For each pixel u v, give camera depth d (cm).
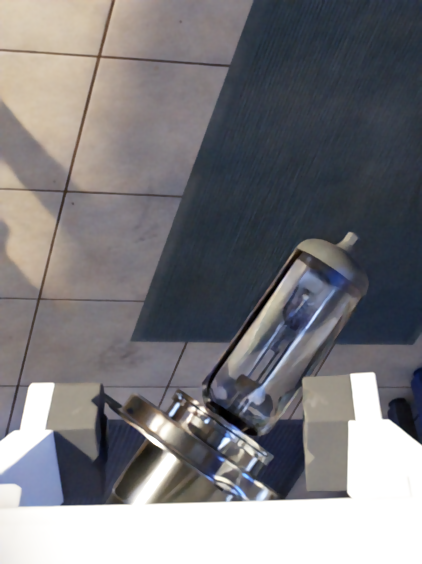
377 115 197.4
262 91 189.2
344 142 201.5
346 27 180.4
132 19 174.0
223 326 241.5
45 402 25.3
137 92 186.2
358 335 251.2
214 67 184.1
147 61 181.3
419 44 185.2
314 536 20.5
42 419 24.9
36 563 20.3
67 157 196.0
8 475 23.6
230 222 215.1
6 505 22.6
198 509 21.3
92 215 208.7
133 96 186.8
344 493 314.1
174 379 256.3
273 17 177.0
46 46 175.9
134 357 247.1
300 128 197.5
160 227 214.0
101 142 194.2
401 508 21.0
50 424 24.7
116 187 203.7
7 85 181.1
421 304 245.0
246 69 184.8
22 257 215.5
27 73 179.7
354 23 179.9
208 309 235.9
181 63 182.6
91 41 176.3
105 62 180.2
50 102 185.3
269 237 220.1
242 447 25.2
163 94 187.4
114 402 26.9
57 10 170.6
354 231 221.9
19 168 196.5
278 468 295.9
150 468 25.3
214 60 182.9
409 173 210.5
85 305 230.0
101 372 250.0
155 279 226.1
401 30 182.4
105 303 230.4
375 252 228.2
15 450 24.0
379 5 177.8
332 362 259.4
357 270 25.9
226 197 209.3
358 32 181.5
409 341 256.5
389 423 24.2
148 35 177.0
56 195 203.1
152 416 24.8
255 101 190.8
